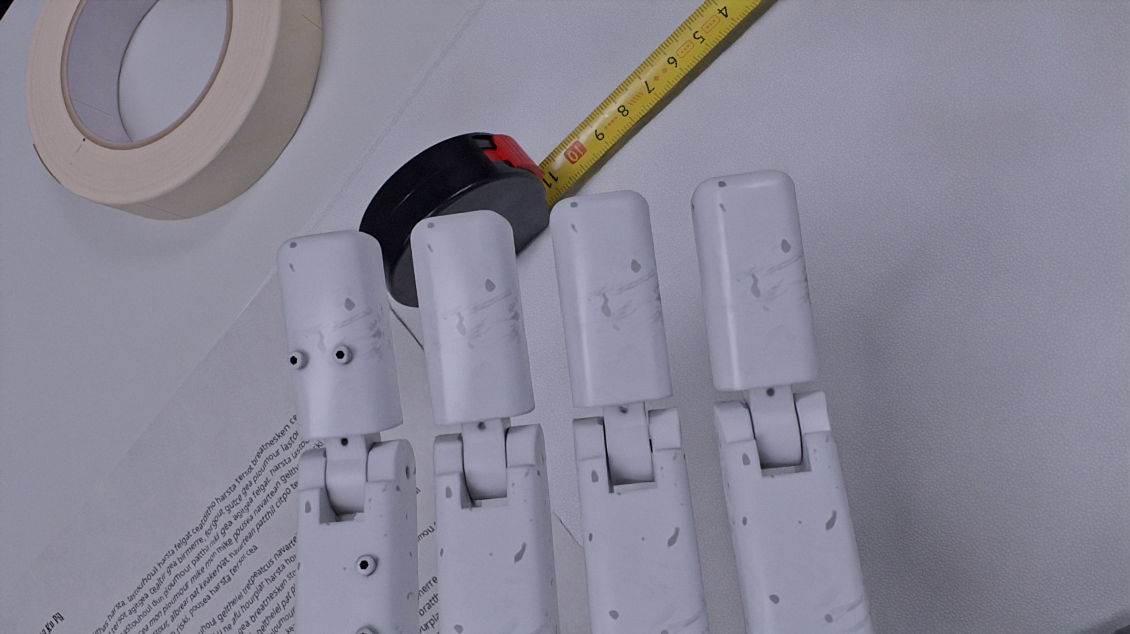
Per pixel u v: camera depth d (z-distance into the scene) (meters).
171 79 0.317
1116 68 0.203
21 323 0.327
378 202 0.210
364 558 0.108
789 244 0.108
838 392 0.215
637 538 0.105
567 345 0.113
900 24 0.223
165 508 0.287
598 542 0.106
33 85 0.309
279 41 0.272
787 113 0.230
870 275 0.216
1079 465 0.194
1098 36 0.205
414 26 0.281
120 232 0.315
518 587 0.105
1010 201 0.207
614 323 0.110
